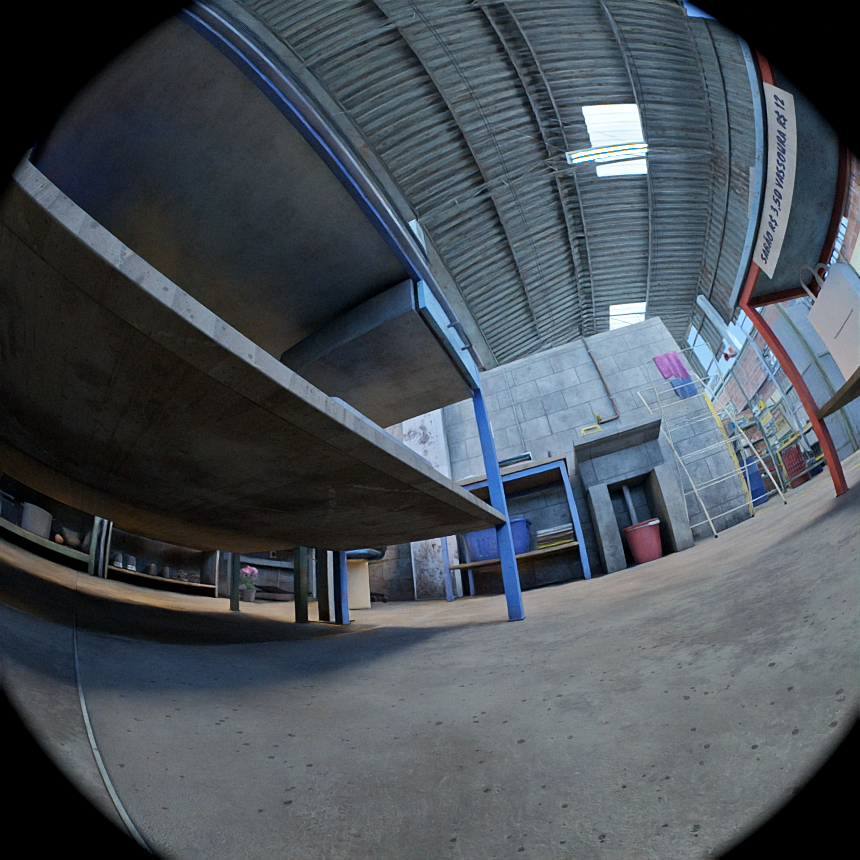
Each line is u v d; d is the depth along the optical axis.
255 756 0.093
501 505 0.791
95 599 0.374
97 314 0.096
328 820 0.051
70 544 0.848
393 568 2.646
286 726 0.146
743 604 0.200
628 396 2.286
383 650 0.469
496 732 0.145
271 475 0.340
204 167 0.321
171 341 0.139
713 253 5.378
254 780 0.068
